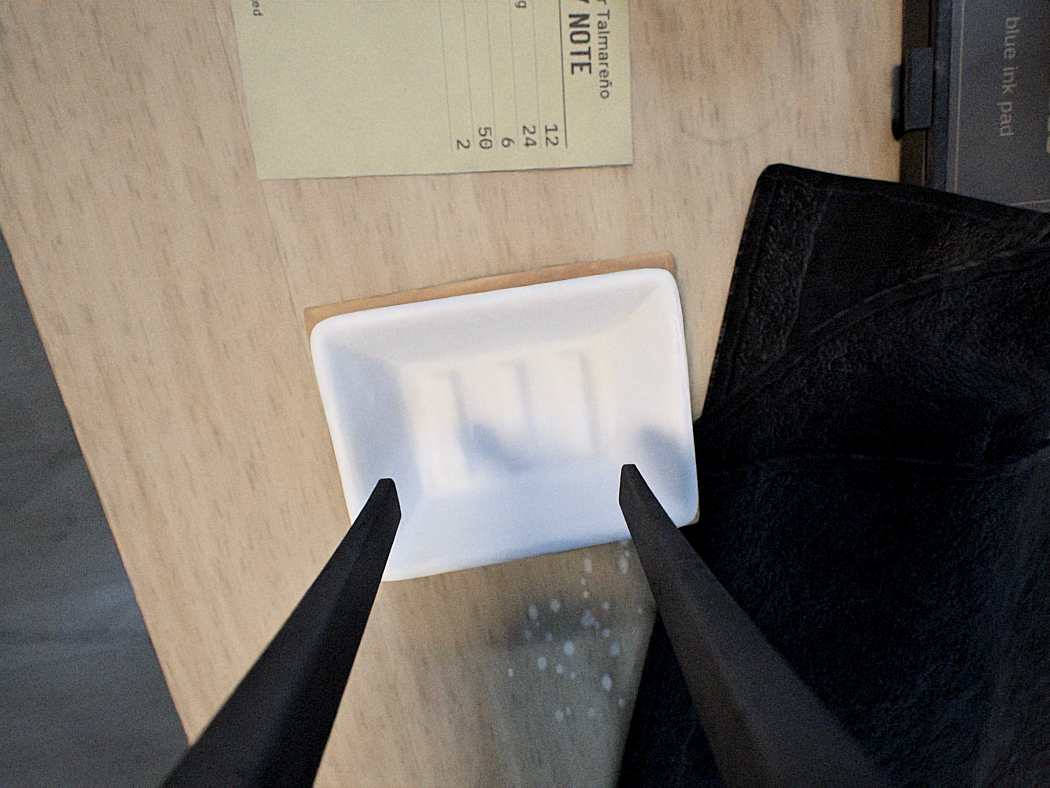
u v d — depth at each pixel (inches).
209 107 5.93
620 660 7.67
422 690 7.49
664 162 6.44
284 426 6.65
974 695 6.95
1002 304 6.67
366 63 5.96
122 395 6.42
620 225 6.53
